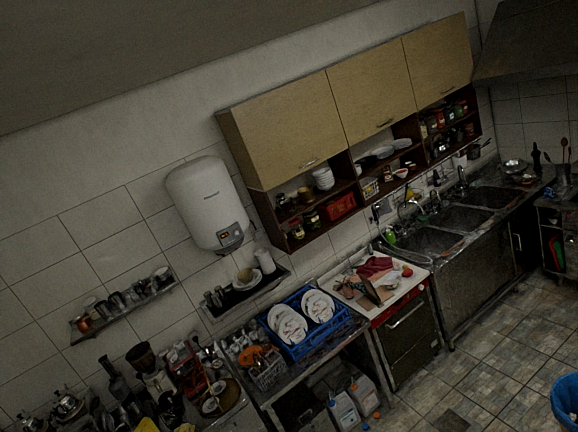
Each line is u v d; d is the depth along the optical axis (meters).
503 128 3.712
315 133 2.404
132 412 2.191
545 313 3.005
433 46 2.767
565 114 3.178
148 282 2.365
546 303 3.090
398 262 2.903
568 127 3.208
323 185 2.631
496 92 3.594
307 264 2.952
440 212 3.395
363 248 3.174
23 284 2.048
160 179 2.303
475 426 2.414
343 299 2.731
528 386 2.523
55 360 2.190
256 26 1.645
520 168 3.558
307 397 2.670
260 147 2.236
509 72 2.727
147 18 0.856
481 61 2.971
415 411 2.655
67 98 1.536
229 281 2.648
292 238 2.681
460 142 3.219
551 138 3.371
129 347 2.387
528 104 3.396
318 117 2.395
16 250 2.006
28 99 1.235
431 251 3.357
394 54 2.605
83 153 2.080
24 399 2.147
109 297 2.175
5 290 2.013
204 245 2.184
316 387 3.170
